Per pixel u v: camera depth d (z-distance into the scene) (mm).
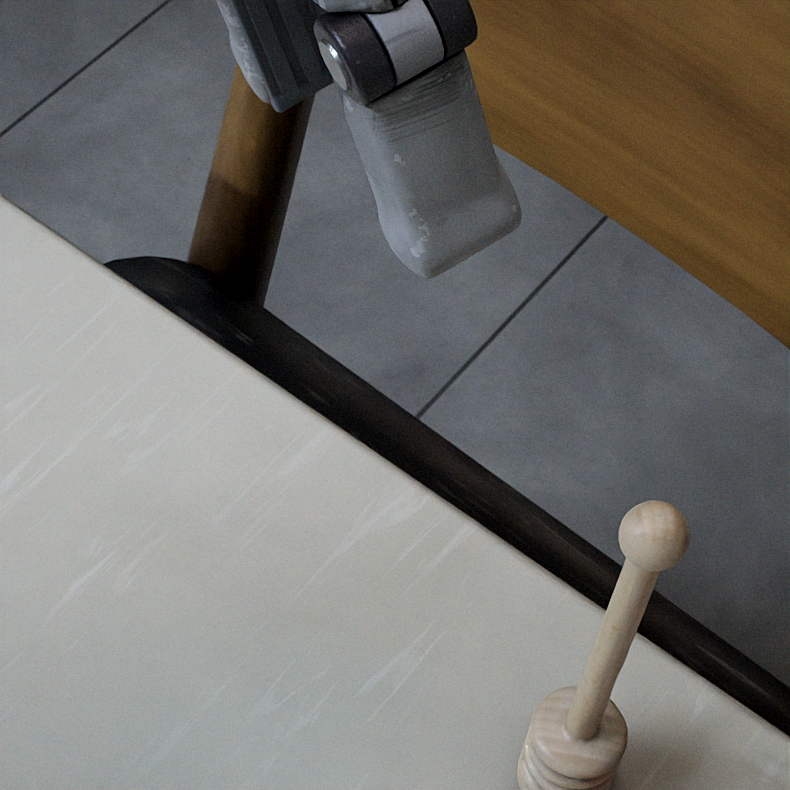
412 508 460
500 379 1390
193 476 460
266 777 418
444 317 1418
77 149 1482
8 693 425
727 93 621
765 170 627
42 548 446
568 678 437
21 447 461
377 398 831
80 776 415
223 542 450
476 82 688
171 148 1490
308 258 1439
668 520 334
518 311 1426
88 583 442
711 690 439
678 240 669
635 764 427
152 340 482
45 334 480
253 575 446
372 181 255
